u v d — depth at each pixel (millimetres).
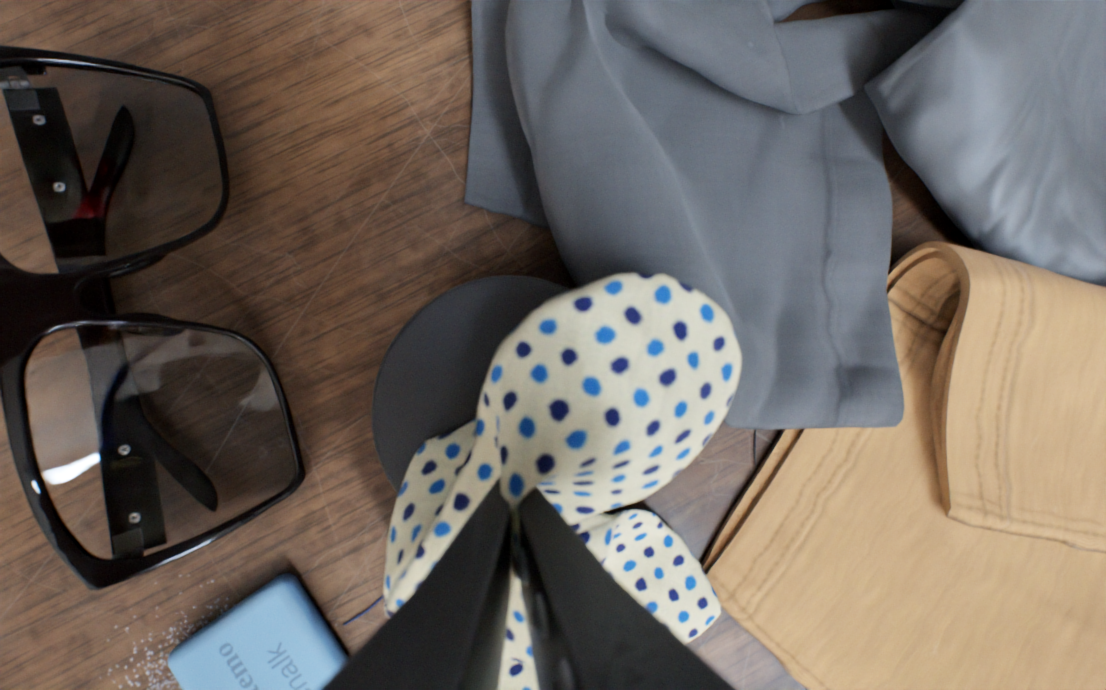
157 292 171
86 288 161
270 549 166
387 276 174
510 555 97
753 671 168
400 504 123
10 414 131
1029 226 161
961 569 162
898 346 172
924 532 163
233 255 173
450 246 175
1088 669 155
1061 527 159
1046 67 150
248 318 171
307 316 172
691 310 106
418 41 180
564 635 64
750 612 164
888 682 160
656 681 58
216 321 171
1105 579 162
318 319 172
